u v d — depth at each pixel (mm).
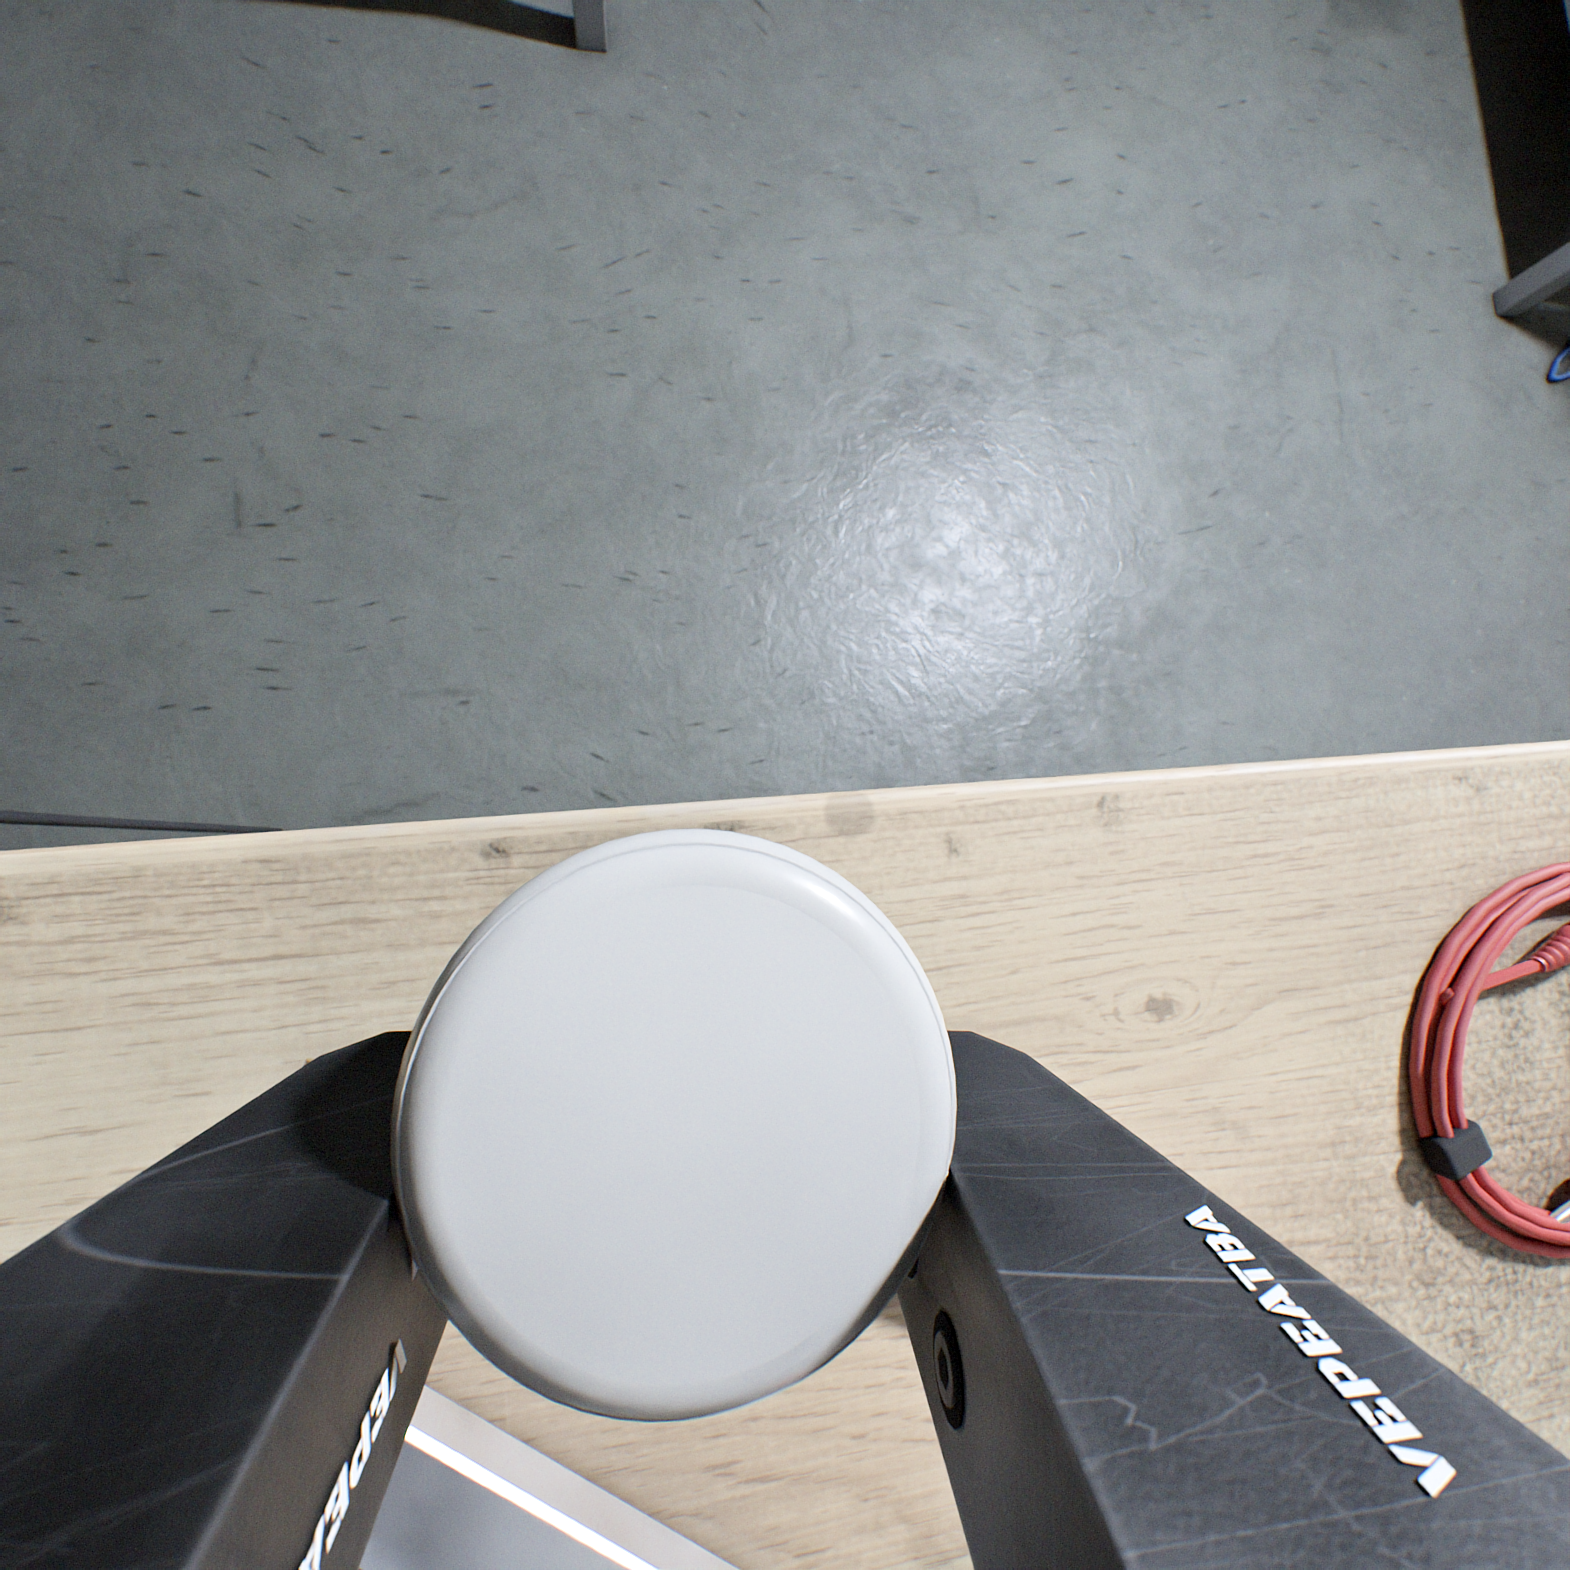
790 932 69
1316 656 1252
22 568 959
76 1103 188
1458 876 258
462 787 1018
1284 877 247
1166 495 1236
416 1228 63
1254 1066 239
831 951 70
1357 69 1387
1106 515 1214
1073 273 1248
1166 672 1204
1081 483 1213
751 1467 204
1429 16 1427
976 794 233
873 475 1157
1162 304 1270
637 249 1131
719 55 1183
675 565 1094
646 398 1111
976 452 1188
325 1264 58
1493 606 1319
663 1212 65
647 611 1081
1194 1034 237
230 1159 68
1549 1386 245
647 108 1155
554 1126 65
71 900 192
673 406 1116
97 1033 190
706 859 70
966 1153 74
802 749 1098
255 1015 196
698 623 1091
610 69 1152
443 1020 65
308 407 1033
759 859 71
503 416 1075
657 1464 201
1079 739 1169
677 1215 66
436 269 1080
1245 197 1319
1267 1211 235
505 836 210
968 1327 66
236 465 1011
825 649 1118
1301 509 1275
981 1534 61
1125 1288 60
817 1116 68
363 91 1088
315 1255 58
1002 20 1274
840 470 1149
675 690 1076
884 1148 69
